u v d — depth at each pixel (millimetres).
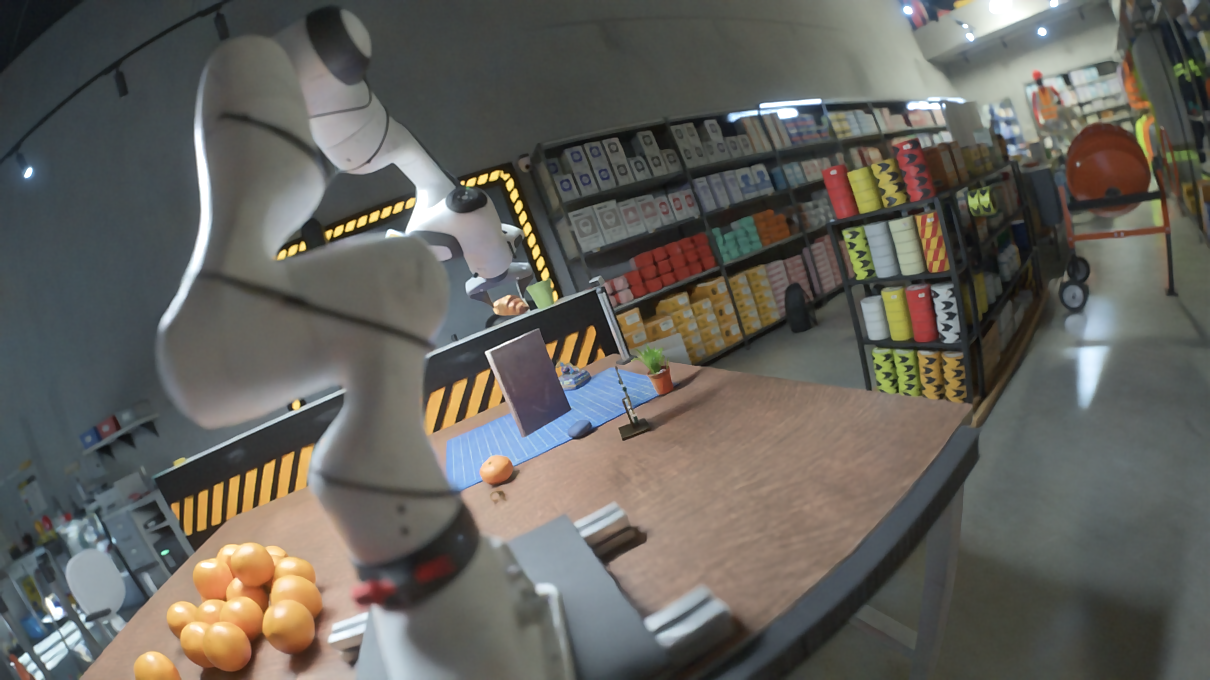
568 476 723
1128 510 473
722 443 633
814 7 4724
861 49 5085
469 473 895
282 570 500
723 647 277
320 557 667
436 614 246
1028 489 842
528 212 3351
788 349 3179
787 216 4026
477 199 644
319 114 402
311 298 249
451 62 3126
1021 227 1743
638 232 3228
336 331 260
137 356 2251
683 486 557
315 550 704
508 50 3288
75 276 1929
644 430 790
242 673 330
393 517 264
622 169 3183
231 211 221
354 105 444
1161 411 568
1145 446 554
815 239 4064
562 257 3479
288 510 1028
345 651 361
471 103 3206
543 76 3406
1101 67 2958
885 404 522
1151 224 1484
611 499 595
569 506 616
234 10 2332
